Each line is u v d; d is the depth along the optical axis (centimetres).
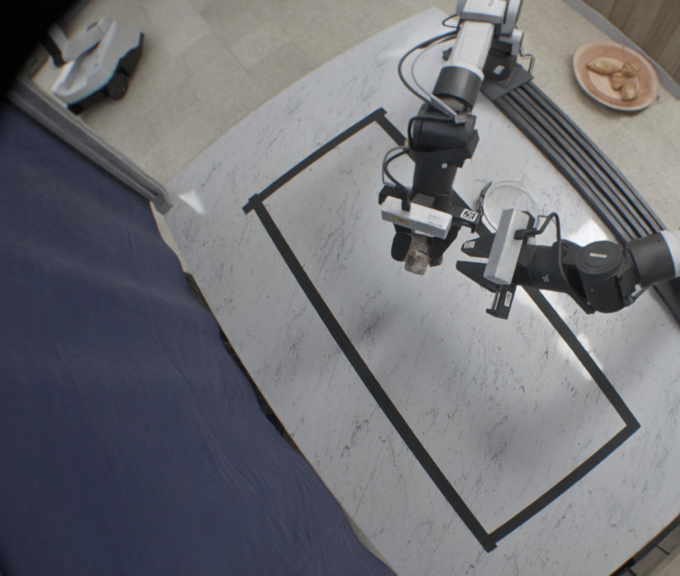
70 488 27.9
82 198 59.5
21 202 37.8
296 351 89.6
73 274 44.9
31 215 39.9
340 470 86.9
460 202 92.0
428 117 50.8
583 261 50.9
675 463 85.2
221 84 196.9
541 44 194.3
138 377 50.4
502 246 52.8
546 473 85.9
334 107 95.4
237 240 92.5
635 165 185.8
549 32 195.3
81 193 60.2
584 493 85.2
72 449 30.9
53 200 47.3
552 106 91.1
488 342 88.9
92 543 26.4
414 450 87.0
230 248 92.3
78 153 62.6
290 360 89.4
